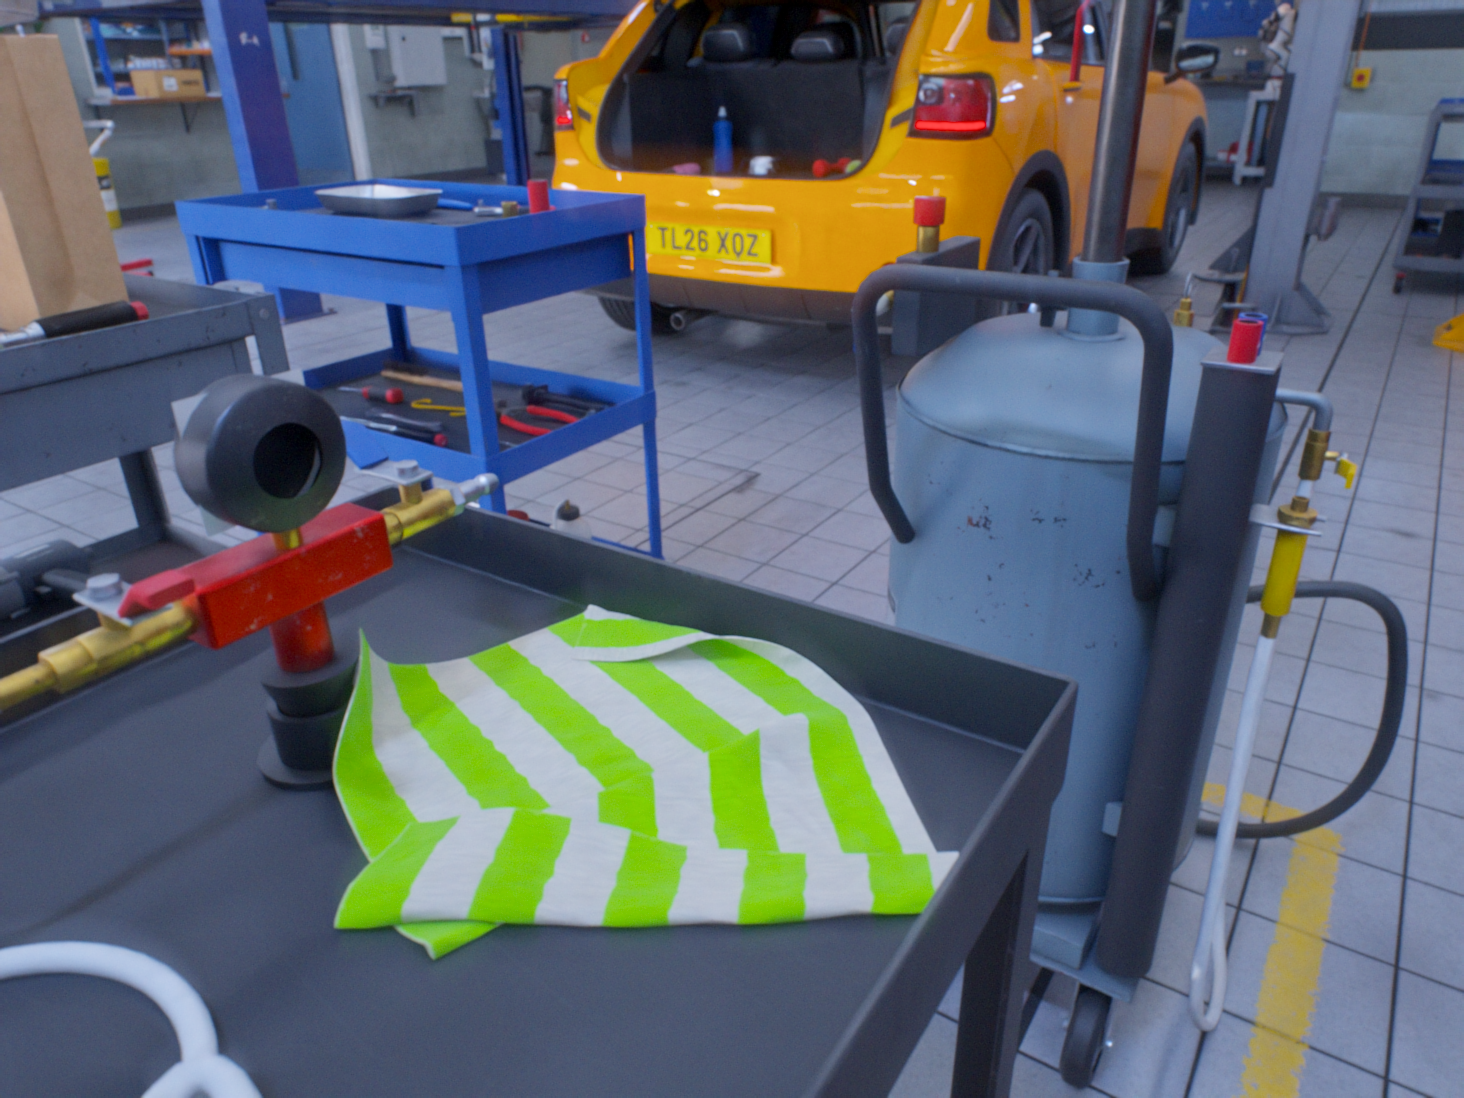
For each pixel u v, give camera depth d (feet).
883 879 1.279
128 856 1.358
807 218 10.718
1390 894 4.841
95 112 27.047
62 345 3.330
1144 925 3.571
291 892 1.294
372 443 1.619
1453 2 29.897
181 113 28.870
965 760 1.514
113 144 27.584
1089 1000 3.855
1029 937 1.626
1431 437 10.585
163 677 1.762
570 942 1.212
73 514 9.340
